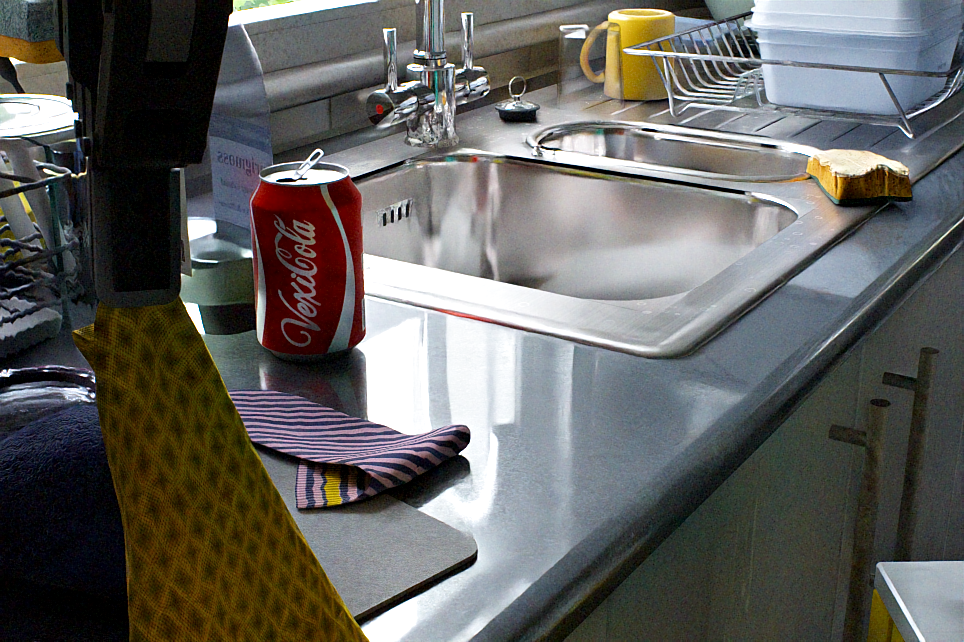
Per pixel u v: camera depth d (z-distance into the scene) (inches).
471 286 36.12
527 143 51.94
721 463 27.48
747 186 46.09
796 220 42.22
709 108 56.00
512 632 21.14
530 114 56.02
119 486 14.64
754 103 60.87
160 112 13.88
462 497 25.08
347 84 52.02
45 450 18.93
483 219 51.35
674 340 32.28
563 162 49.24
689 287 47.48
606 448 27.05
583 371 30.83
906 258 38.96
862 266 38.16
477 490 25.34
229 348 32.12
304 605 15.70
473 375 30.59
